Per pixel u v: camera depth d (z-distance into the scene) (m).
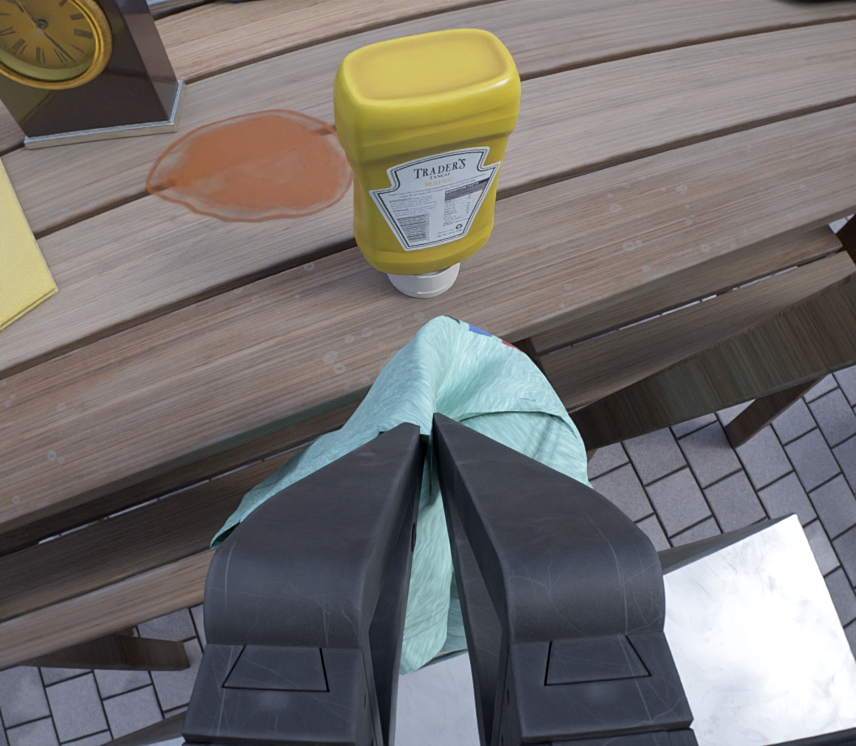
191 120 0.388
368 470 0.104
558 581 0.069
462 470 0.103
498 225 0.361
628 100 0.404
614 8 0.443
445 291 0.344
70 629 0.188
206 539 0.568
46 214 0.359
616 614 0.069
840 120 0.410
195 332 0.331
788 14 0.457
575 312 0.349
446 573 0.167
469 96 0.210
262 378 0.322
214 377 0.322
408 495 0.113
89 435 0.308
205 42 0.418
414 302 0.341
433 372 0.159
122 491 0.582
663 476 1.063
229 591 0.069
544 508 0.085
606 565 0.070
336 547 0.075
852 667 0.311
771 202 0.376
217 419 0.313
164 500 0.580
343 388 0.321
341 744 0.059
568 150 0.384
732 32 0.443
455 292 0.343
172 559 0.562
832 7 0.467
